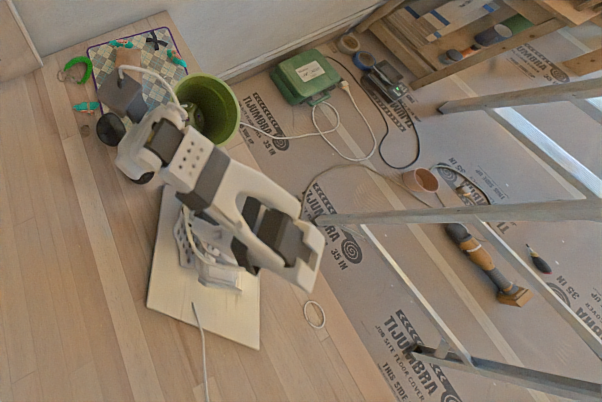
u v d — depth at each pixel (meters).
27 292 0.441
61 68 0.624
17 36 0.507
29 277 0.450
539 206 0.661
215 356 0.400
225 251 0.313
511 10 1.730
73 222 0.484
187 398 0.382
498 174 1.309
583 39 1.622
